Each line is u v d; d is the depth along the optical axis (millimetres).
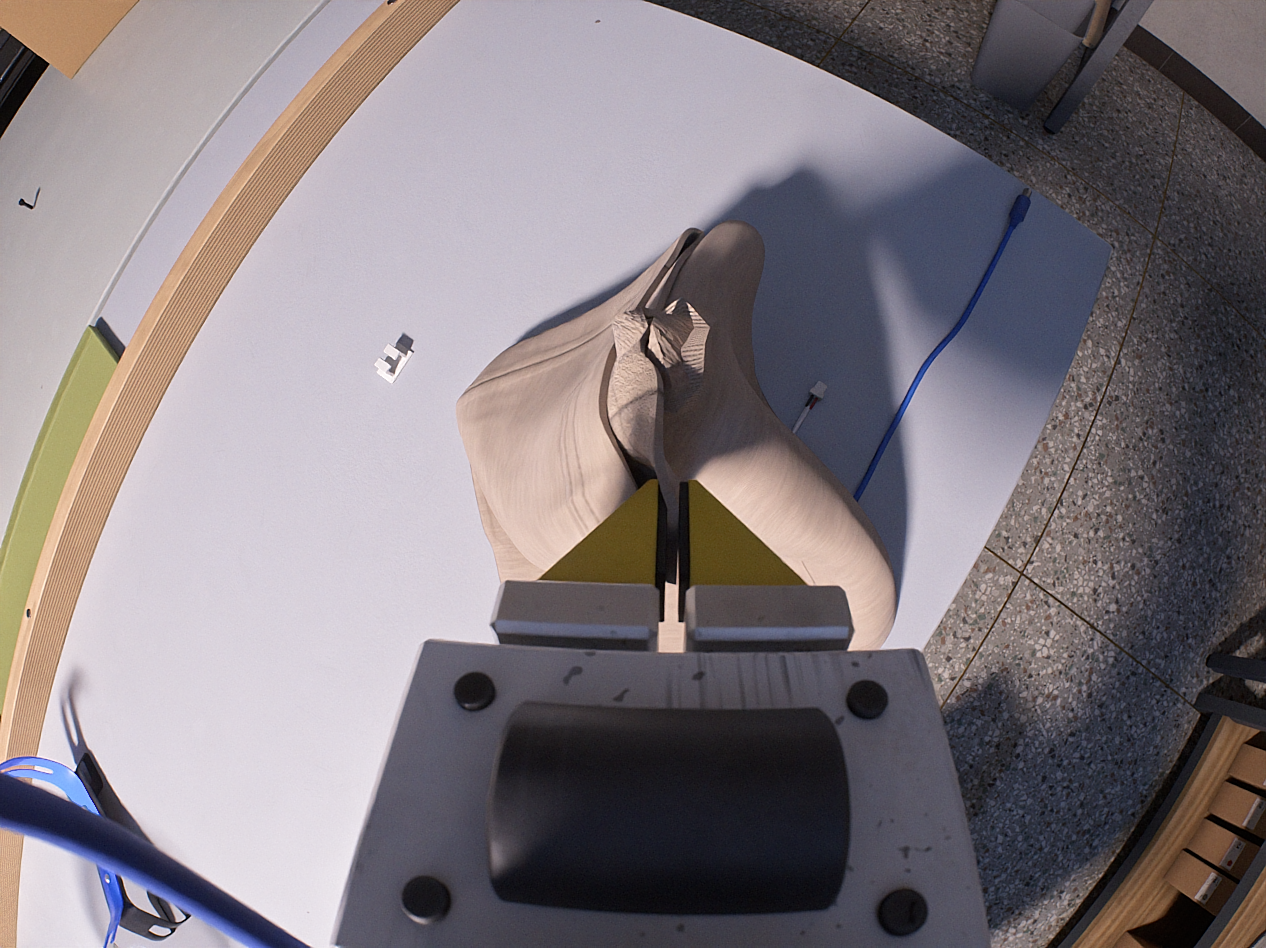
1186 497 935
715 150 325
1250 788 680
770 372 303
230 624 326
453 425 322
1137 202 1027
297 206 362
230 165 381
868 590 230
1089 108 1070
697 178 324
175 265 325
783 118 323
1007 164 1081
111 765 328
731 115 327
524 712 69
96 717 335
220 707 320
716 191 321
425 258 339
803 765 60
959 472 284
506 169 341
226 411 346
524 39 357
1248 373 937
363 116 366
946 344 290
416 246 342
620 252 323
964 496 282
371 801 68
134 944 306
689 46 339
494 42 360
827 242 309
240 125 387
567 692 82
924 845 60
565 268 326
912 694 78
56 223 422
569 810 57
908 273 301
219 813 311
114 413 322
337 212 355
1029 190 290
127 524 349
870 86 1145
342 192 357
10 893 318
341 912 55
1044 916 853
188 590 334
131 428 342
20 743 319
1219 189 994
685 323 156
